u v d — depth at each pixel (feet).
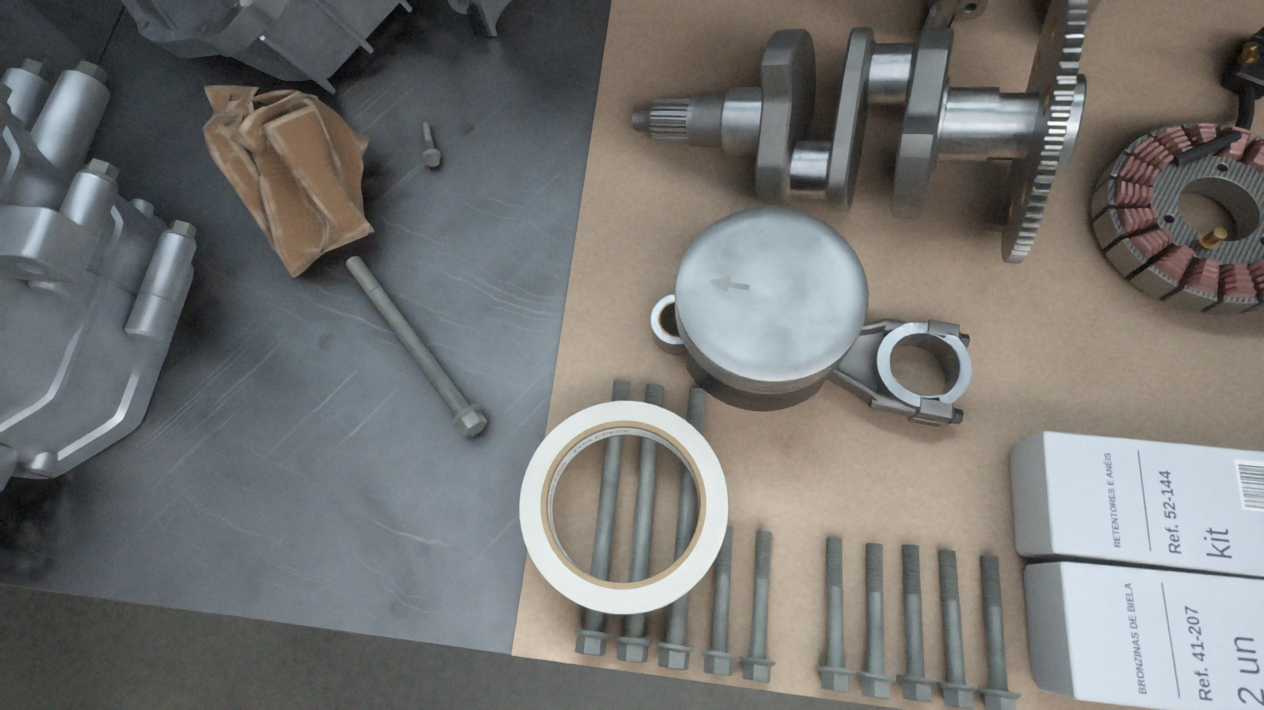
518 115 1.478
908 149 1.058
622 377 1.250
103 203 1.125
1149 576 0.942
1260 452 0.984
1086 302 1.217
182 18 1.396
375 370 1.305
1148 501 0.974
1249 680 0.890
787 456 1.174
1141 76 1.363
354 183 1.374
